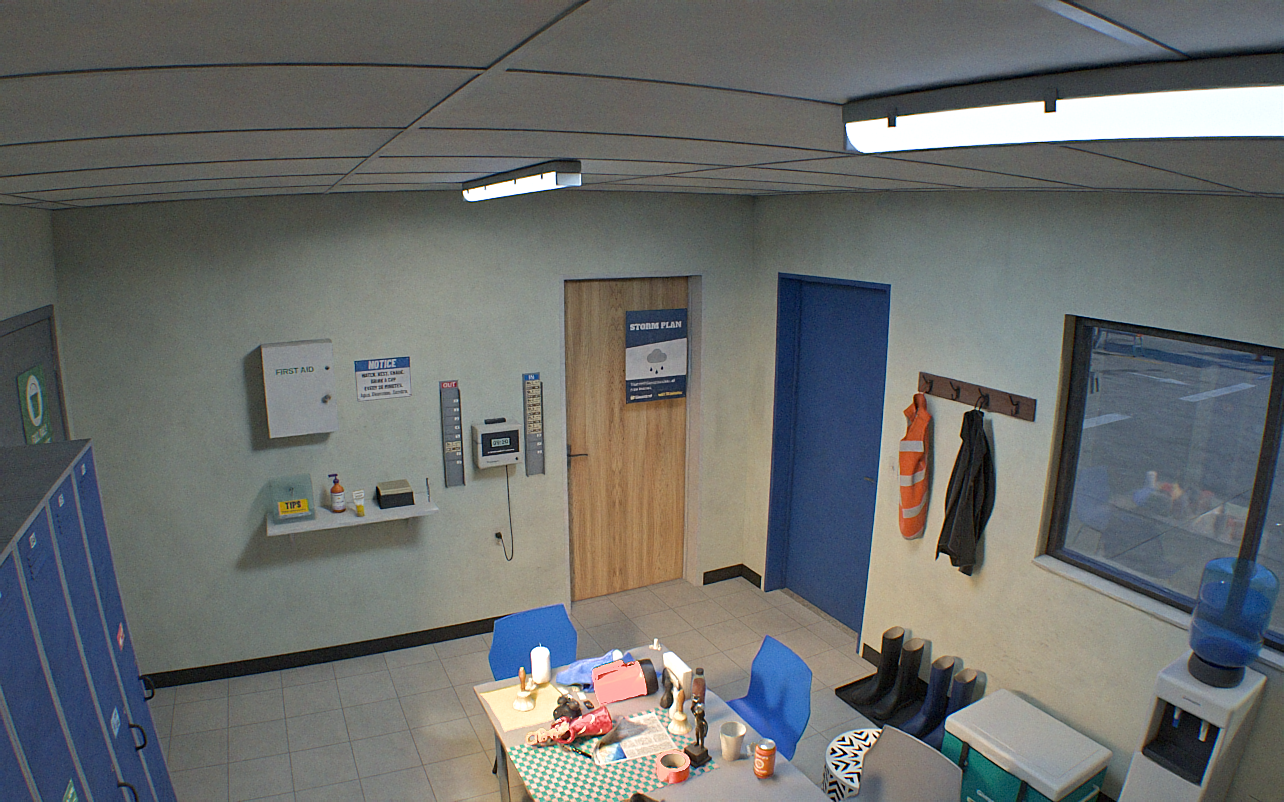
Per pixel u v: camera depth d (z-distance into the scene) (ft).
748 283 16.168
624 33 2.599
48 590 5.062
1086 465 25.346
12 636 4.159
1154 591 8.841
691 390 16.492
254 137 4.817
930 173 8.231
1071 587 9.761
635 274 14.961
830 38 2.578
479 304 13.704
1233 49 2.024
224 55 2.529
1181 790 7.035
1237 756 7.122
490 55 2.903
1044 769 8.511
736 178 10.491
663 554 17.199
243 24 2.166
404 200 12.730
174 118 3.734
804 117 4.557
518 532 14.930
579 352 15.328
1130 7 1.824
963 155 6.149
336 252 12.395
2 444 7.659
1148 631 8.648
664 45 2.781
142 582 11.847
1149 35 2.056
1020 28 2.207
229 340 11.868
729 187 12.840
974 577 11.412
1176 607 8.524
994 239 10.505
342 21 2.263
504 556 14.895
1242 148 3.976
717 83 3.543
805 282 15.407
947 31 2.349
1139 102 2.406
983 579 11.245
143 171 6.258
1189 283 7.872
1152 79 2.330
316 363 12.139
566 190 13.809
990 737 9.292
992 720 9.650
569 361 15.271
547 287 14.215
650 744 7.997
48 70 2.330
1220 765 6.810
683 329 15.670
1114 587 9.238
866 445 14.244
